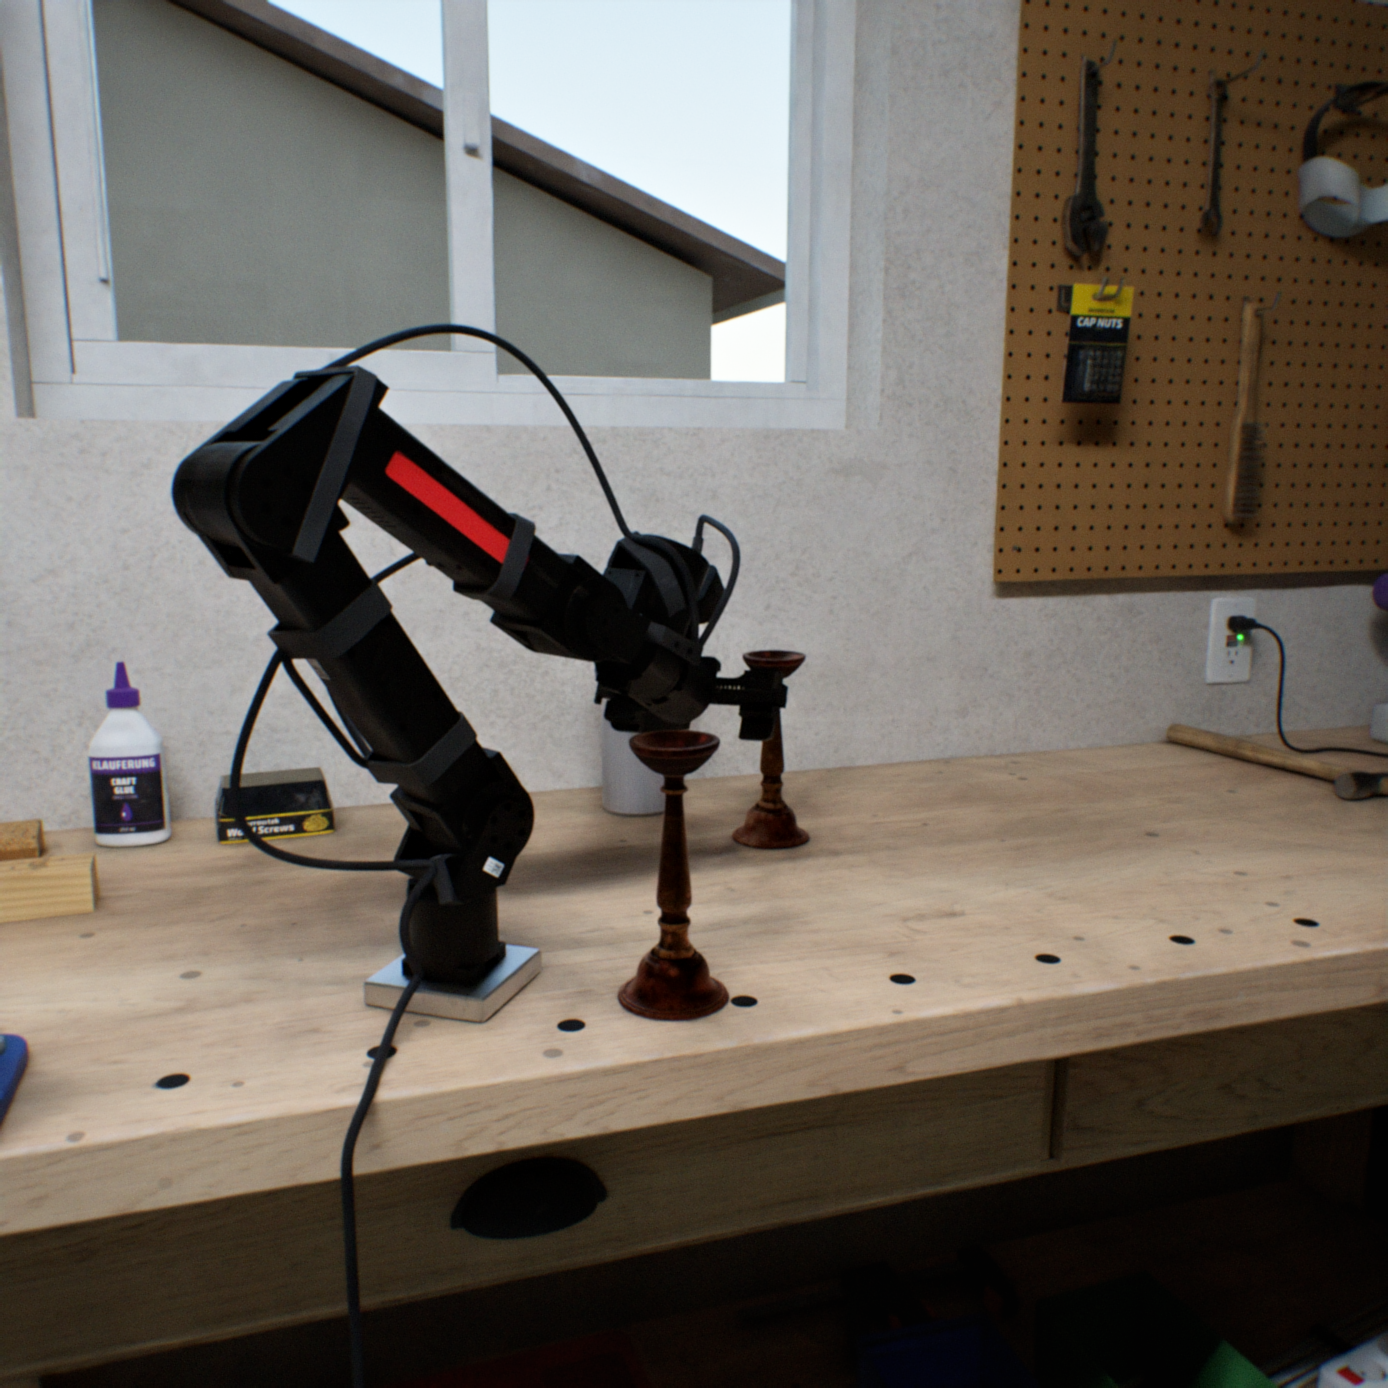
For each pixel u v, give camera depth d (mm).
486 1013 800
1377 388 1611
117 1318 738
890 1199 918
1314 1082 1014
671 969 814
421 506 753
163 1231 738
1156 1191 1771
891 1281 1510
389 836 1200
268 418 745
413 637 1303
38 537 1176
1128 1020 869
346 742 790
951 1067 828
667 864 812
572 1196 797
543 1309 1493
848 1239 1616
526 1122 738
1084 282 1450
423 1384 1128
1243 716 1667
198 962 895
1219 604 1616
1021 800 1335
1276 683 1675
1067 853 1152
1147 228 1463
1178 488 1542
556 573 836
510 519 803
